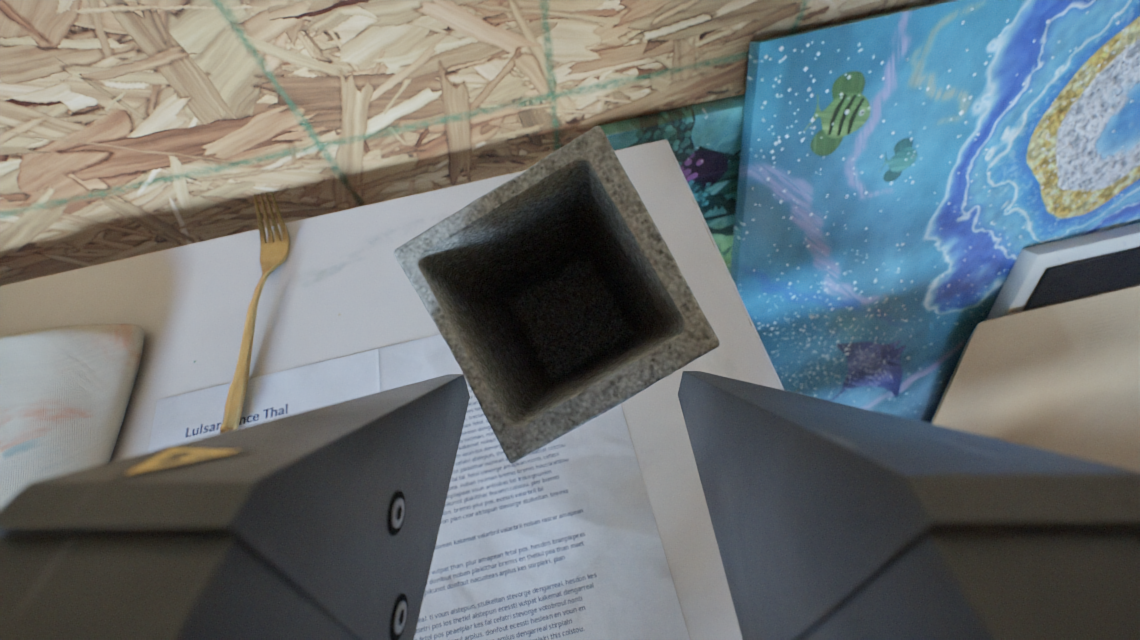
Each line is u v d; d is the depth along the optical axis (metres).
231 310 0.312
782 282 0.490
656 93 0.382
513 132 0.385
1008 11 0.361
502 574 0.230
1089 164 0.466
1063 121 0.430
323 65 0.302
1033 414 0.667
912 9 0.350
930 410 0.696
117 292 0.326
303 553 0.054
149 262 0.336
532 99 0.360
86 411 0.270
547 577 0.228
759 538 0.080
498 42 0.314
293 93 0.314
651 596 0.222
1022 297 0.541
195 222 0.394
